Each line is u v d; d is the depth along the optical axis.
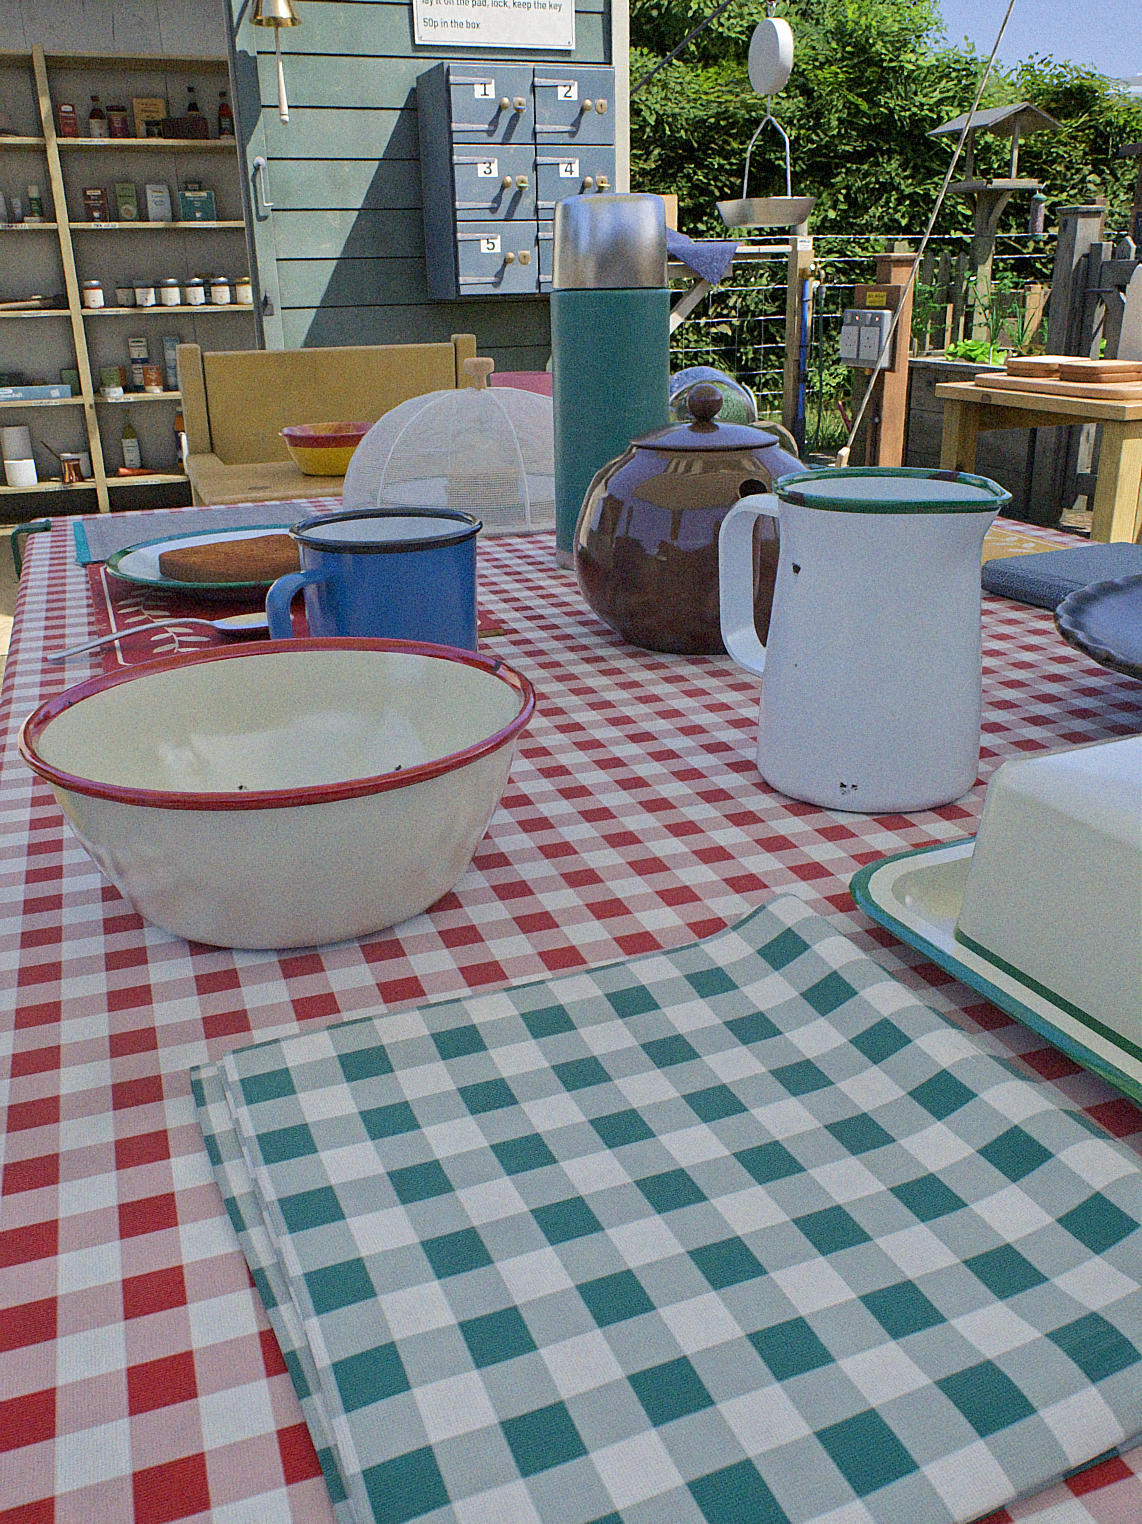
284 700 0.501
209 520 1.104
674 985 0.368
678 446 0.670
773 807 0.501
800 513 0.473
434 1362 0.242
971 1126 0.302
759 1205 0.282
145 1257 0.277
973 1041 0.333
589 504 0.699
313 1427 0.232
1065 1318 0.247
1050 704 0.611
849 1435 0.226
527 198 3.288
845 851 0.462
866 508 0.453
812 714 0.487
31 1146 0.314
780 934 0.383
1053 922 0.354
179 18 5.245
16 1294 0.268
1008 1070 0.320
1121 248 4.532
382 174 3.439
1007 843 0.368
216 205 5.369
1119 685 0.637
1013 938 0.369
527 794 0.519
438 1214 0.282
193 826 0.361
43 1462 0.229
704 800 0.510
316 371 1.732
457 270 3.304
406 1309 0.255
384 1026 0.350
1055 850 0.352
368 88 3.359
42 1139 0.316
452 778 0.383
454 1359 0.243
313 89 3.317
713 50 18.575
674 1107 0.316
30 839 0.487
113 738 0.459
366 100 3.366
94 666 0.706
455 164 3.203
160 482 5.486
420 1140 0.306
